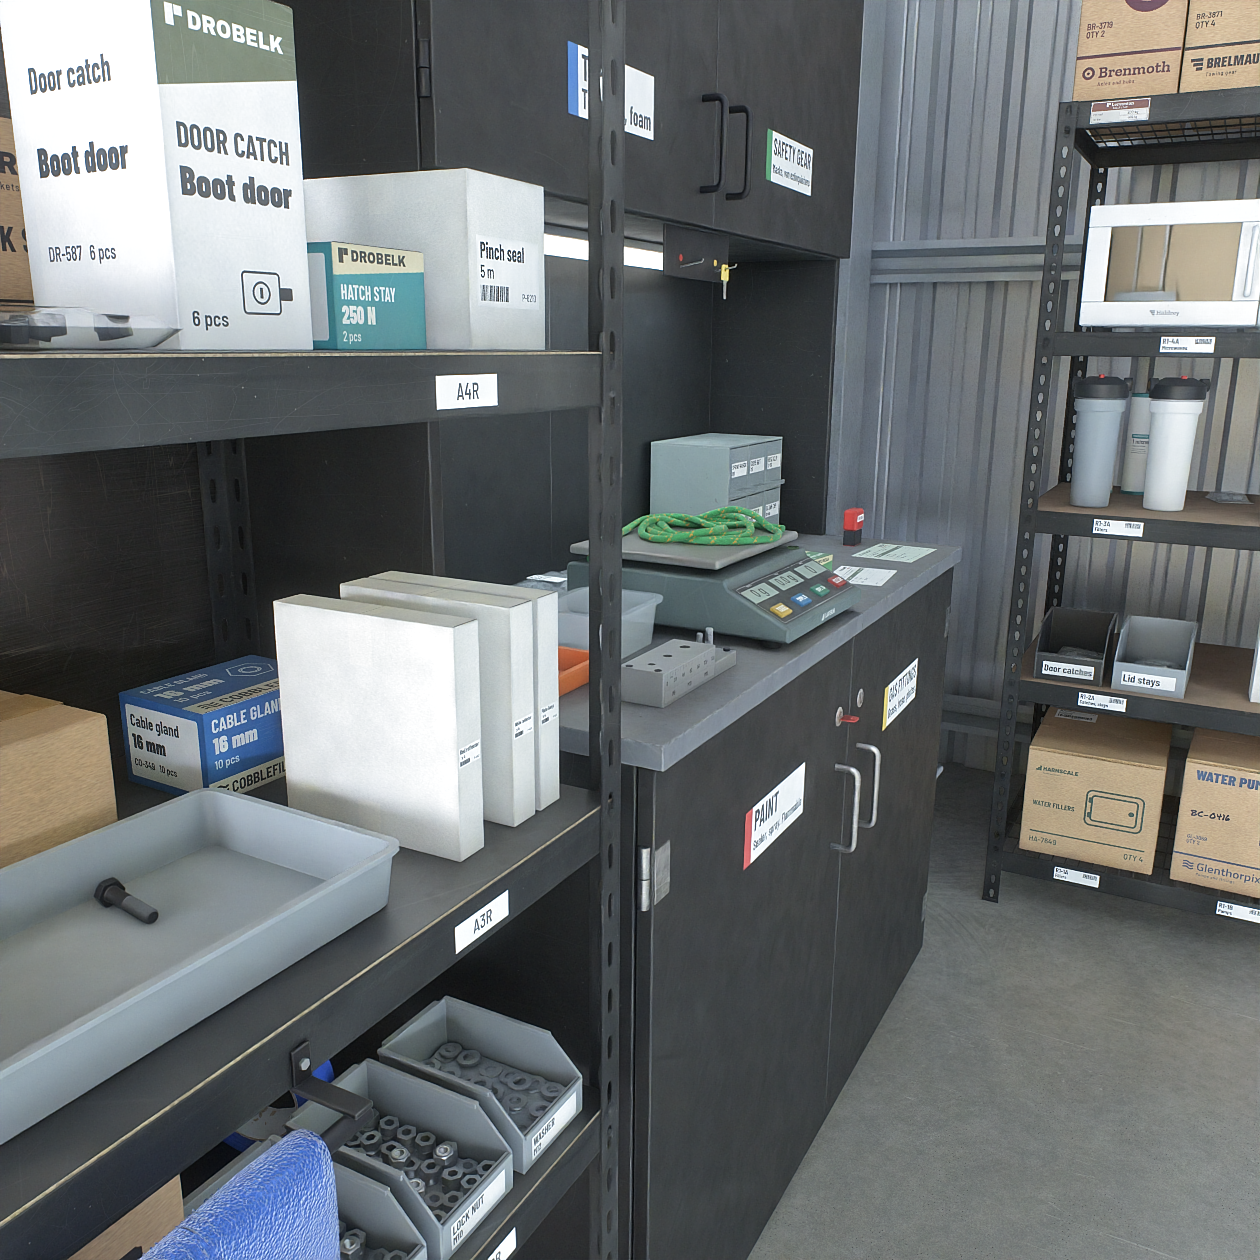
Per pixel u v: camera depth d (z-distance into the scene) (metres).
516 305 0.896
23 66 0.657
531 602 0.962
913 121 3.299
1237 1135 1.952
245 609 1.249
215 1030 0.692
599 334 0.962
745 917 1.412
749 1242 1.603
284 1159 0.639
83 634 1.211
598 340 0.964
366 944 0.792
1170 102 2.224
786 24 1.780
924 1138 1.937
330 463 1.236
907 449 3.528
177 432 0.570
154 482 1.266
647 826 1.139
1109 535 2.453
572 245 1.658
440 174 0.827
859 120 3.123
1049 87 3.113
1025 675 2.645
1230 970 2.470
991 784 3.506
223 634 1.382
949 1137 1.940
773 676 1.354
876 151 3.287
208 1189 0.909
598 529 1.005
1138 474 2.770
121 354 0.539
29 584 1.149
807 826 1.592
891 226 3.395
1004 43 3.140
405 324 0.813
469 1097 1.042
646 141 1.438
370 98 1.107
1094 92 2.315
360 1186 0.922
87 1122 0.610
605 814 1.037
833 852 1.728
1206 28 2.200
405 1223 0.904
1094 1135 1.949
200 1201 0.903
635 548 1.536
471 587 1.012
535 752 1.008
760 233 1.795
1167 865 2.968
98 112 0.631
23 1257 0.553
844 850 1.696
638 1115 1.230
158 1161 0.621
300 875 0.887
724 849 1.317
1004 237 3.185
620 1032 1.215
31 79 0.656
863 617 1.664
